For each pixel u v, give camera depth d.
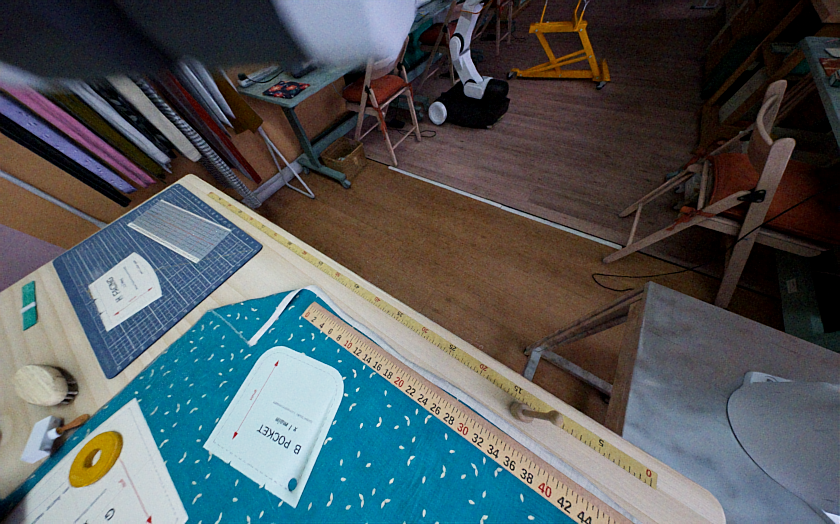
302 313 0.402
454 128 2.283
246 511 0.272
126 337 0.412
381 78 1.788
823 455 0.275
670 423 0.360
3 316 0.472
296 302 0.415
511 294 1.306
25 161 1.027
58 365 0.400
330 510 0.265
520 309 1.255
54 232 1.172
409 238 1.602
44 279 0.517
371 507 0.263
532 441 0.278
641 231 1.433
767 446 0.317
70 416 0.352
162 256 0.511
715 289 1.201
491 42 3.413
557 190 1.692
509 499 0.254
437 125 2.347
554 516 0.244
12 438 0.344
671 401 0.375
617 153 1.835
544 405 0.296
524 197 1.690
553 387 1.049
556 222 1.539
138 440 0.324
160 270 0.489
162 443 0.319
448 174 1.920
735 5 2.624
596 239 1.433
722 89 1.802
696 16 3.110
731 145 1.006
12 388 0.387
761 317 1.109
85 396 0.366
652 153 1.792
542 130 2.107
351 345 0.359
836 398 0.286
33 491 0.305
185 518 0.275
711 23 2.941
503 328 1.211
